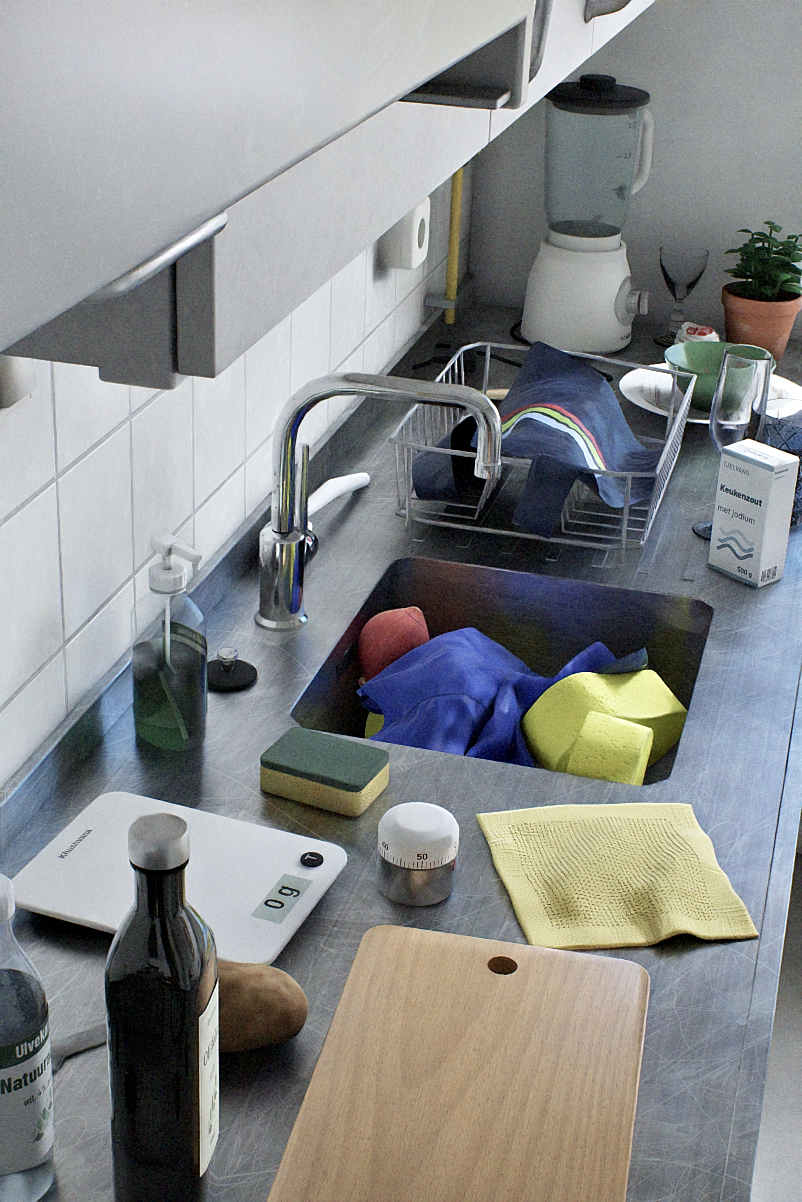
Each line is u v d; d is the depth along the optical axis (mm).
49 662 1488
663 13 2622
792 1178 2410
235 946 1303
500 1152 1127
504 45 680
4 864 1415
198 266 769
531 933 1356
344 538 2013
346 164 936
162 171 352
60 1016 1252
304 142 436
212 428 1792
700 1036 1262
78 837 1421
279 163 420
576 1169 1117
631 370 2595
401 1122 1148
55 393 1422
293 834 1438
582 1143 1138
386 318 2395
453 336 2706
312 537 1836
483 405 1663
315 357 2102
